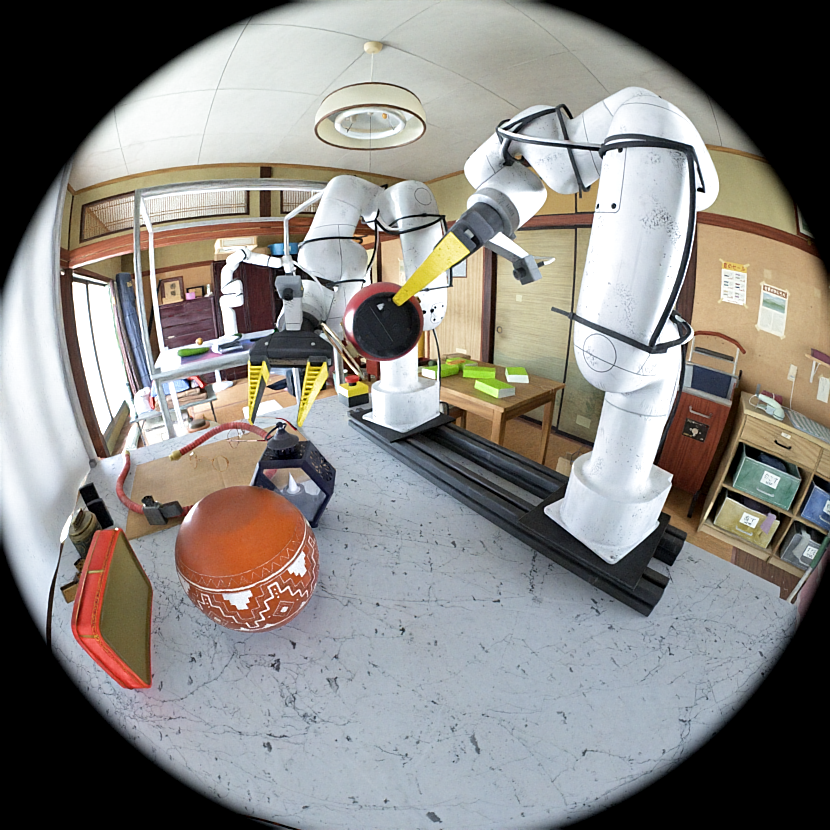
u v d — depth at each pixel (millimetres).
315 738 188
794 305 957
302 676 249
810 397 982
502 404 1421
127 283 2883
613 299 207
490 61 910
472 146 2043
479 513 491
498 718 210
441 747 187
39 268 312
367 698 234
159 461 614
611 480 338
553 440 2605
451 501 529
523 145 291
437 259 335
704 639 227
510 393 1523
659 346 198
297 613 296
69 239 1232
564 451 2425
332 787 143
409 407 674
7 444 212
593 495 340
